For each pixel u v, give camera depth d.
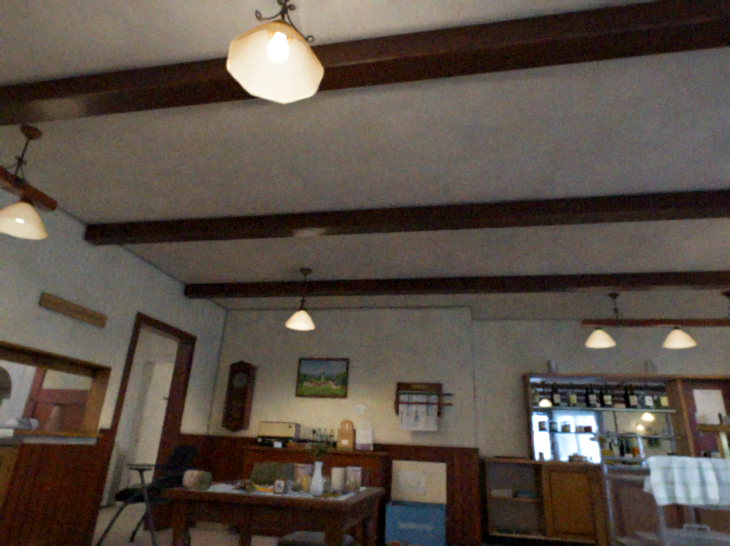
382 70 2.108
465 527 5.028
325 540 1.733
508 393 6.058
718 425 3.871
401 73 2.119
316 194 3.456
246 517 1.828
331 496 1.876
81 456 3.993
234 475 5.713
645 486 2.035
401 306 6.071
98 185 3.481
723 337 5.799
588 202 3.296
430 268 4.755
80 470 3.979
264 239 4.267
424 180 3.208
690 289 4.580
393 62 2.061
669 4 1.852
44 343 3.689
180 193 3.537
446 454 5.328
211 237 3.938
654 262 4.347
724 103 2.393
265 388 6.056
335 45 2.133
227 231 3.822
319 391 5.888
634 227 3.712
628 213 3.226
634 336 6.007
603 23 1.882
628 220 3.320
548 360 5.958
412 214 3.539
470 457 5.267
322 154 2.977
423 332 5.912
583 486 5.136
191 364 5.649
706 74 2.220
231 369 6.092
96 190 3.554
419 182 3.235
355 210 3.657
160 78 2.286
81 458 3.992
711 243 3.917
